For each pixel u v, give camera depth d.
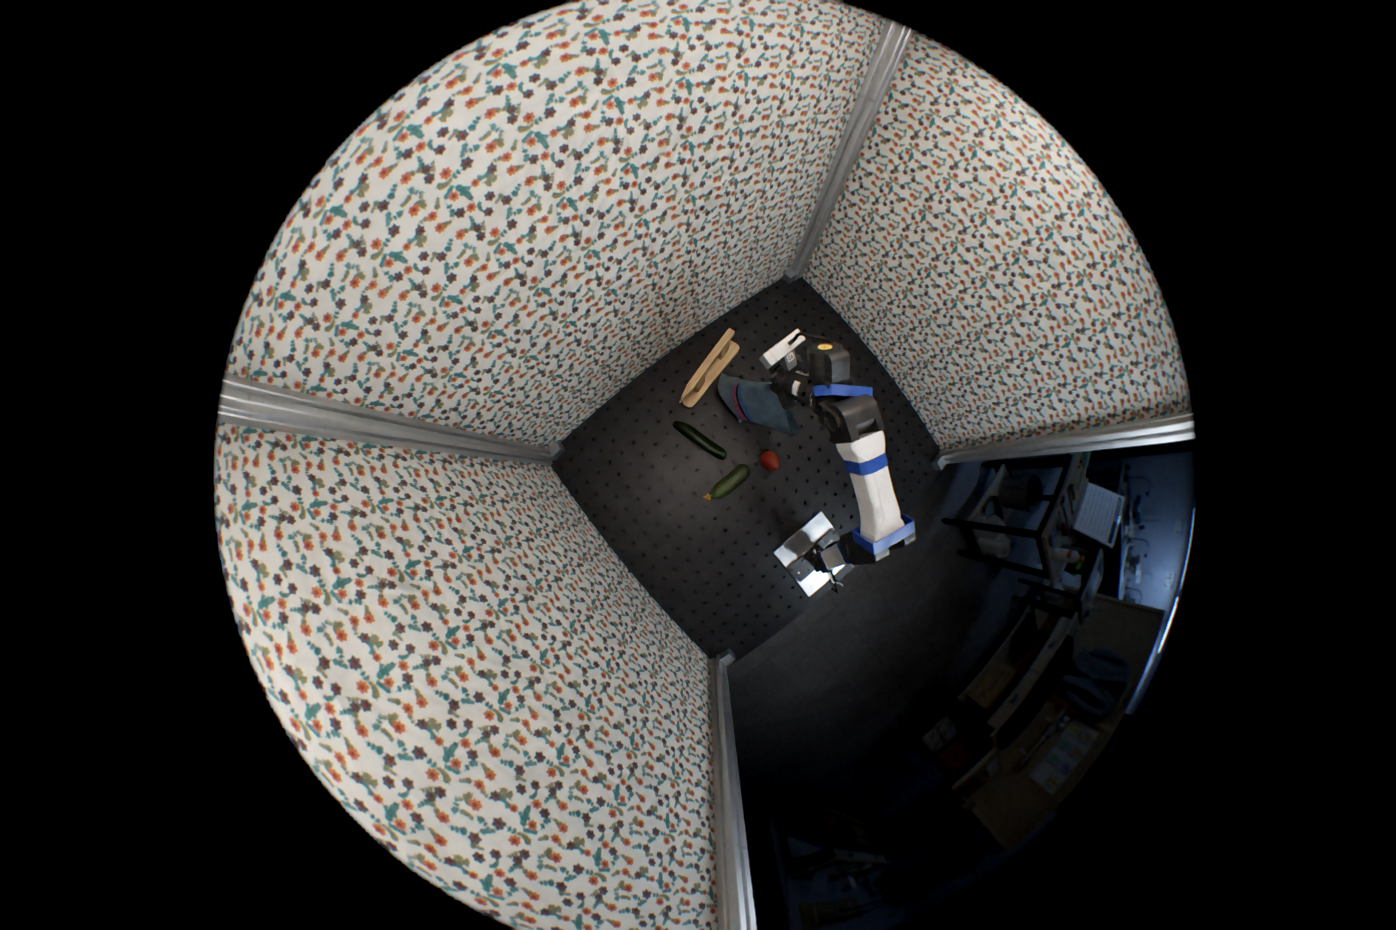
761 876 0.704
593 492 0.825
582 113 0.132
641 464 0.828
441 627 0.220
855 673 1.575
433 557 0.270
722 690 0.626
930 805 1.439
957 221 0.298
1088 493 0.717
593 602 0.548
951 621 1.581
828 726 1.559
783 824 1.326
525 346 0.418
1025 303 0.287
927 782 1.502
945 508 1.610
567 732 0.257
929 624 1.583
